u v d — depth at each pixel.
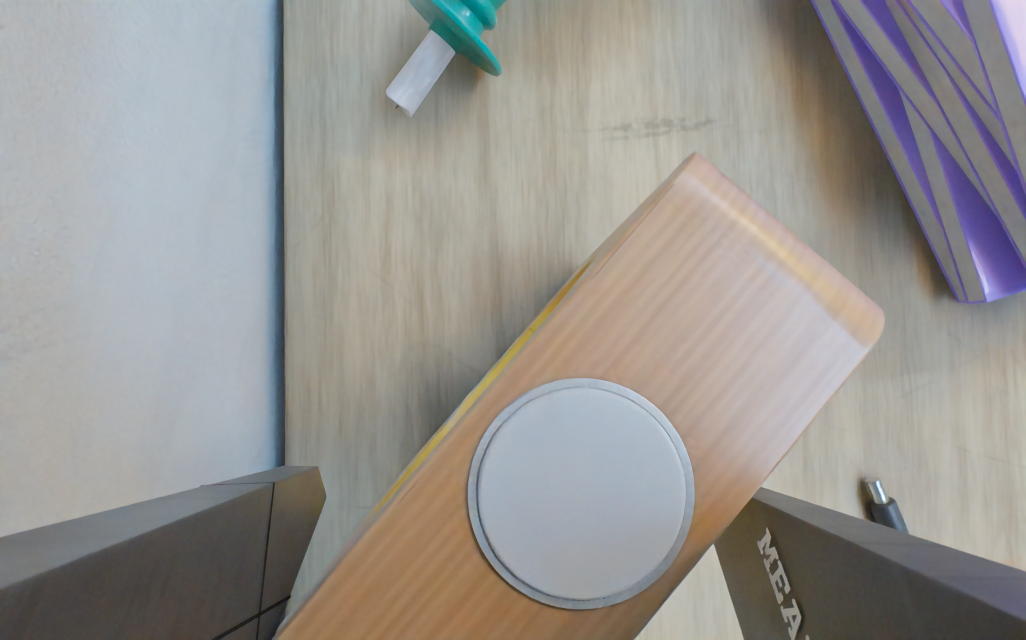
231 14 0.203
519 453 0.082
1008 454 0.223
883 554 0.057
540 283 0.222
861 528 0.069
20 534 0.054
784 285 0.086
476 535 0.082
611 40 0.228
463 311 0.221
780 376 0.085
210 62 0.187
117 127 0.140
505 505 0.082
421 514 0.083
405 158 0.224
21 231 0.111
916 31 0.197
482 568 0.082
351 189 0.222
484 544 0.082
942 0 0.175
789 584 0.075
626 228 0.092
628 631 0.082
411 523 0.083
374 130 0.224
